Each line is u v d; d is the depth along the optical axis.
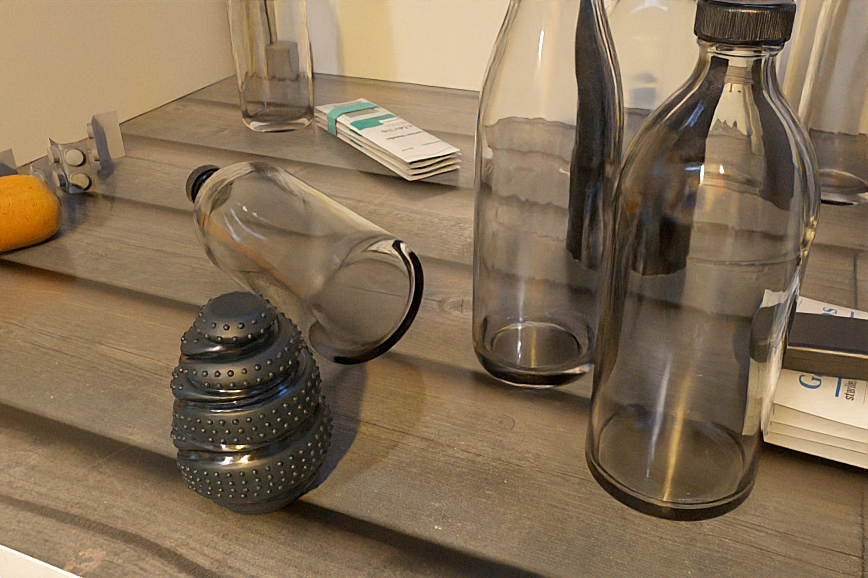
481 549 0.328
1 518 0.345
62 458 0.377
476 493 0.355
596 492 0.355
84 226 0.591
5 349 0.455
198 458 0.320
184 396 0.314
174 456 0.377
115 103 0.777
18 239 0.542
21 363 0.443
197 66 0.873
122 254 0.552
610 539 0.332
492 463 0.371
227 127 0.775
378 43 0.888
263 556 0.326
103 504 0.352
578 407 0.406
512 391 0.417
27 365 0.441
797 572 0.317
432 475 0.365
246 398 0.310
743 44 0.261
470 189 0.642
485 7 0.823
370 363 0.440
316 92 0.870
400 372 0.432
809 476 0.362
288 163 0.694
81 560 0.325
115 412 0.406
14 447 0.384
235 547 0.330
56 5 0.695
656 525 0.338
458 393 0.416
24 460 0.376
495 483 0.360
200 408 0.310
